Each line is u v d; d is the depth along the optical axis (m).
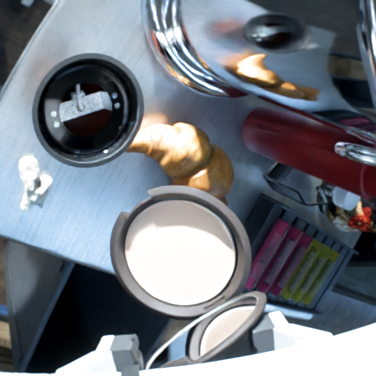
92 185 0.333
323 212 0.526
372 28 0.111
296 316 0.602
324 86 0.167
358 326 2.991
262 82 0.221
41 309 0.655
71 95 0.265
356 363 0.080
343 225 0.476
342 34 0.133
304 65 0.168
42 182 0.299
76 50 0.284
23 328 0.704
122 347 0.133
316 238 0.495
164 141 0.321
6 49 0.945
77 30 0.278
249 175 0.429
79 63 0.242
